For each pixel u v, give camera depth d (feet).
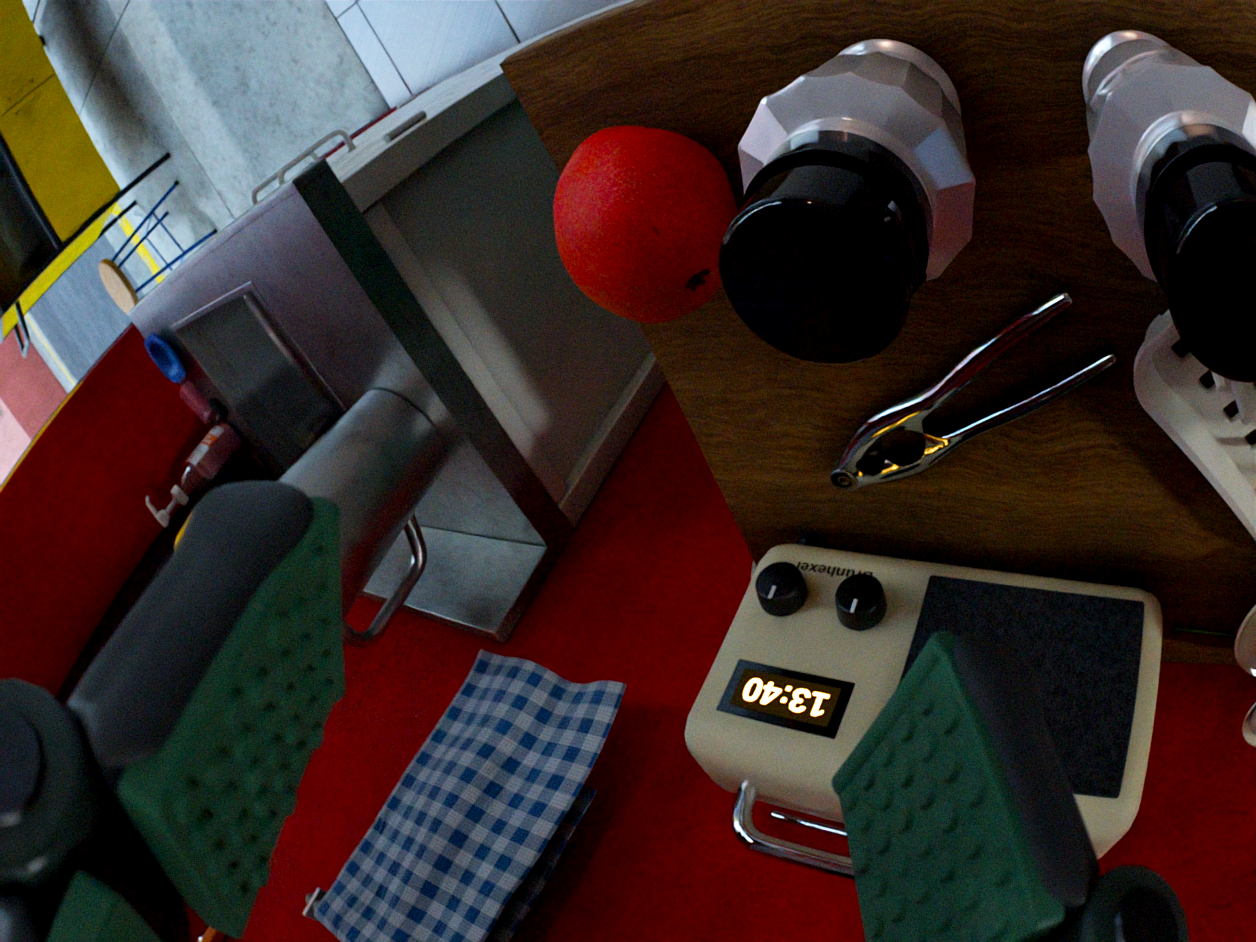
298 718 0.176
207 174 6.218
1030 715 0.175
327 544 0.183
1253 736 0.737
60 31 4.969
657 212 0.736
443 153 1.792
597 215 0.756
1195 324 0.301
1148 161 0.324
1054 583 1.037
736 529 1.991
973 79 0.599
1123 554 0.985
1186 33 0.378
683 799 1.475
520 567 2.175
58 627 2.572
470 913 1.217
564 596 2.101
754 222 0.436
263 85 4.817
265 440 2.874
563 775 1.389
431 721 1.963
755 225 0.437
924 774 0.186
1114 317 0.713
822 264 0.434
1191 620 0.981
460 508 2.290
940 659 0.197
